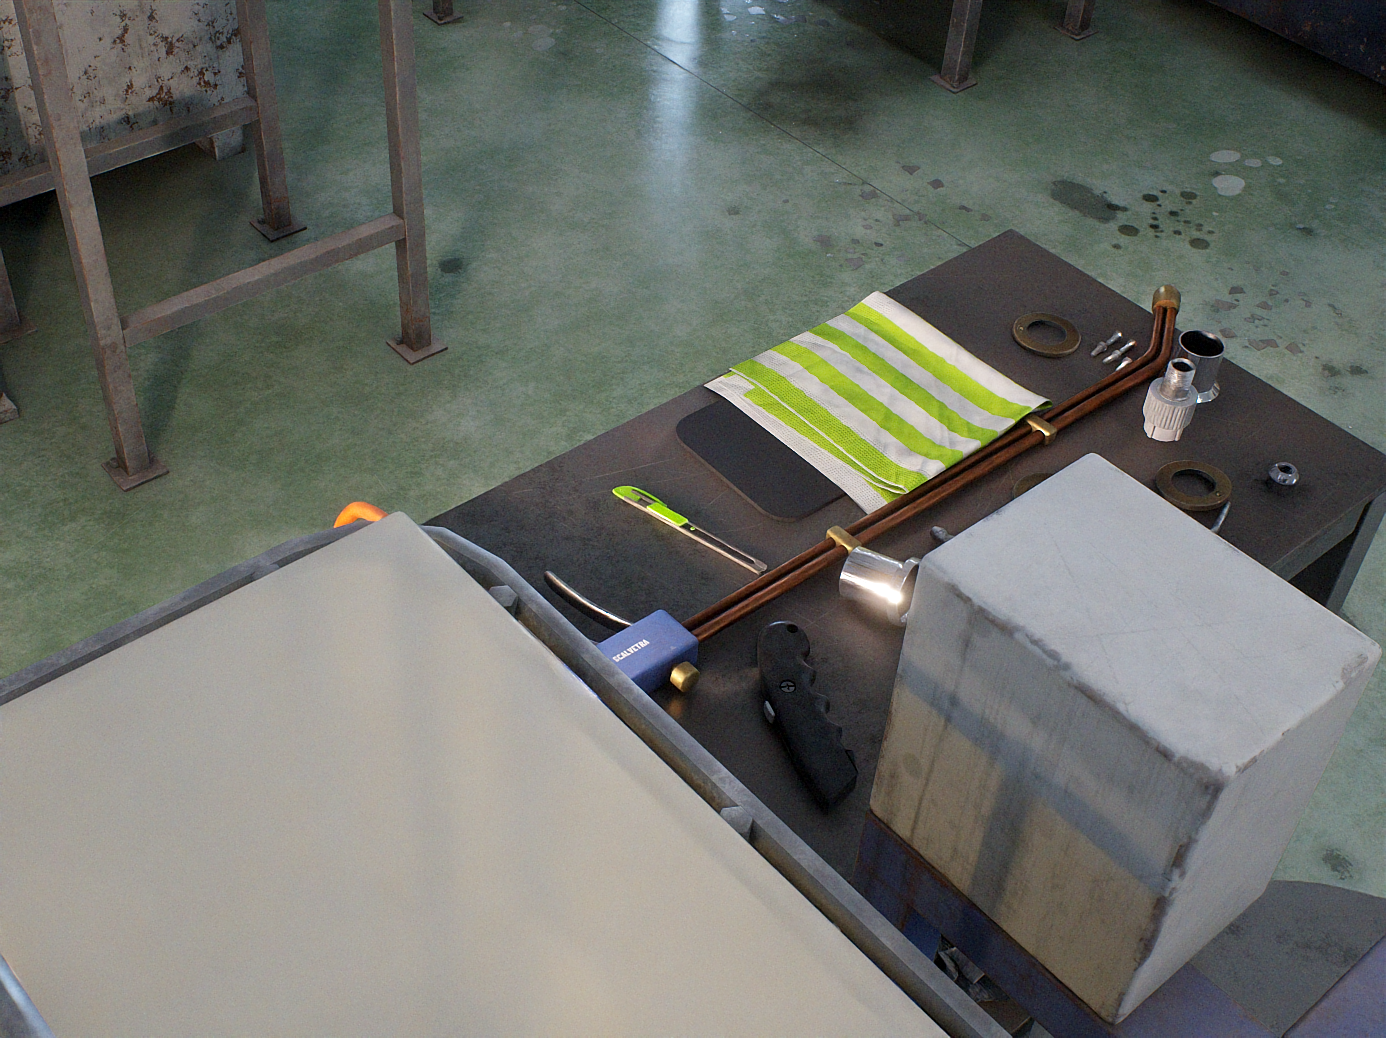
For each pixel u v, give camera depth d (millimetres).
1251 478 1344
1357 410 2714
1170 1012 787
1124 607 723
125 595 2273
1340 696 707
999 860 789
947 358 1424
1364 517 1369
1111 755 696
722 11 3582
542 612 801
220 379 2612
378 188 3021
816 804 1087
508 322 2757
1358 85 3502
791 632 1178
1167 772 674
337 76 3297
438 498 2445
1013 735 740
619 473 1307
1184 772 666
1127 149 3264
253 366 2639
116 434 2389
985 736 756
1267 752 676
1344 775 2165
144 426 2523
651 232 2968
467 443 2536
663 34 3494
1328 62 3568
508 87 3303
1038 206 3099
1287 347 2825
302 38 3398
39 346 2645
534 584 1215
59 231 2871
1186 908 736
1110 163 3223
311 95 3240
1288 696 691
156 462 2458
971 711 757
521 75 3340
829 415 1358
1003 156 3219
